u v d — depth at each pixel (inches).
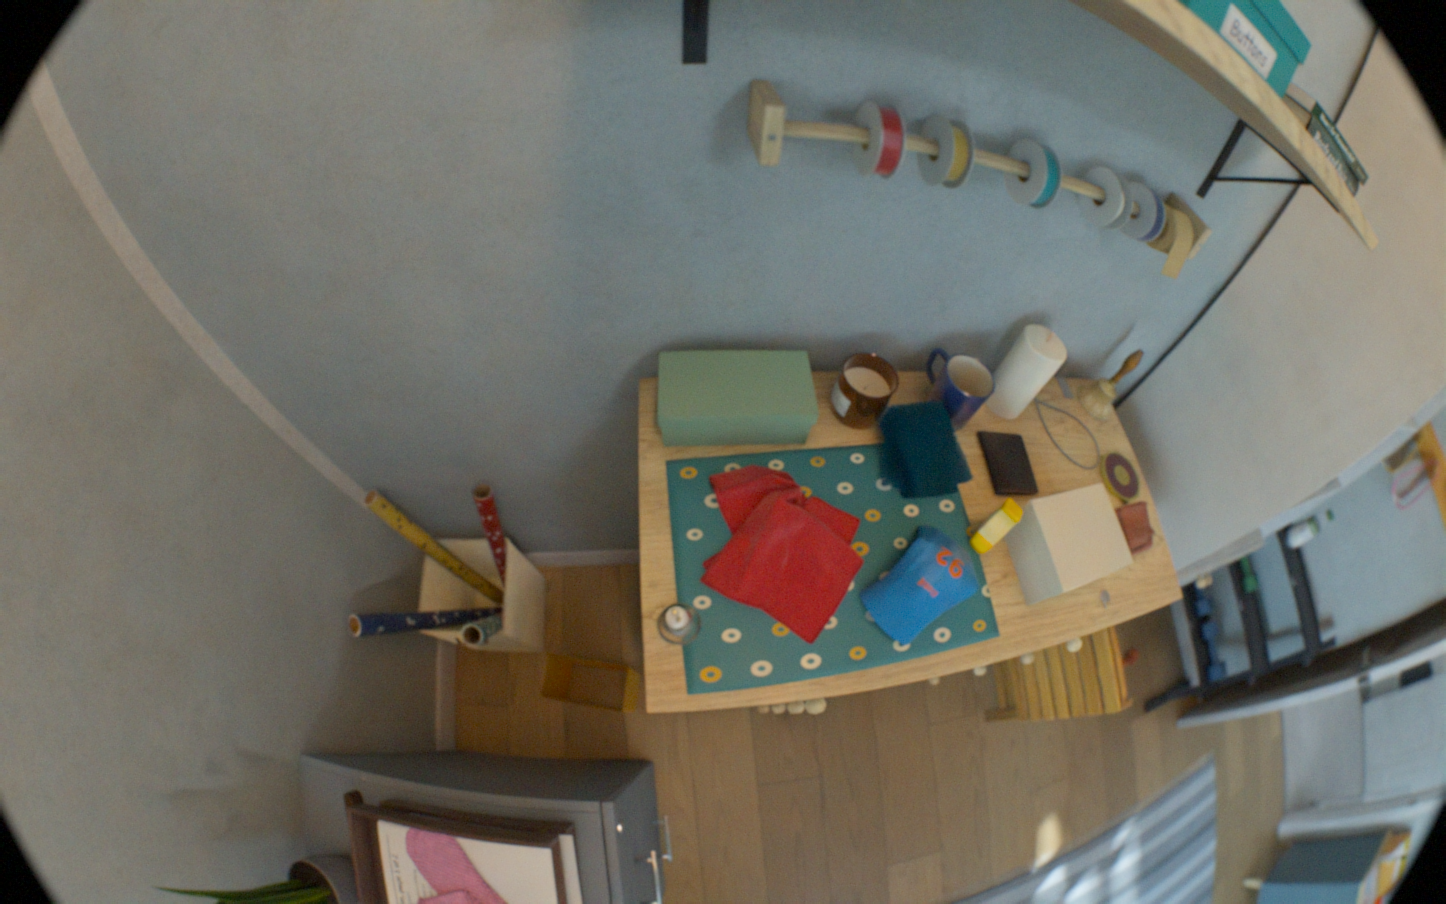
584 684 51.48
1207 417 23.82
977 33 10.93
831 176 17.55
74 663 6.18
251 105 8.73
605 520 47.65
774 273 22.43
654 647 20.80
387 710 35.73
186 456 16.71
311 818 19.53
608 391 29.68
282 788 19.12
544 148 15.20
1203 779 40.60
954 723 49.94
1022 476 25.04
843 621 21.62
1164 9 3.38
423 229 17.24
